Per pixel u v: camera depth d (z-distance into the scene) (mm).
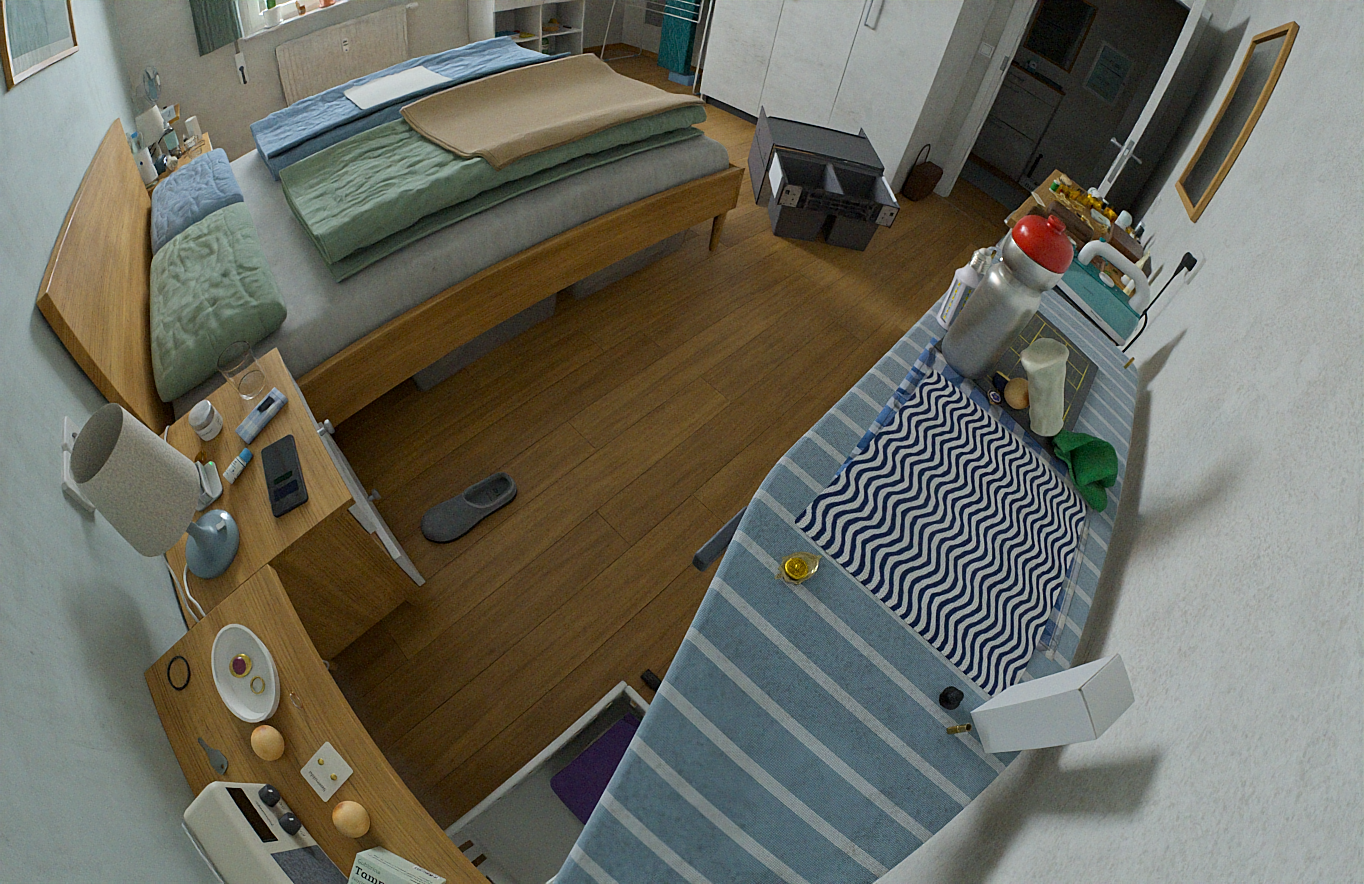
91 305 540
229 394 783
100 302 589
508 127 1332
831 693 369
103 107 737
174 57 1297
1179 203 1022
